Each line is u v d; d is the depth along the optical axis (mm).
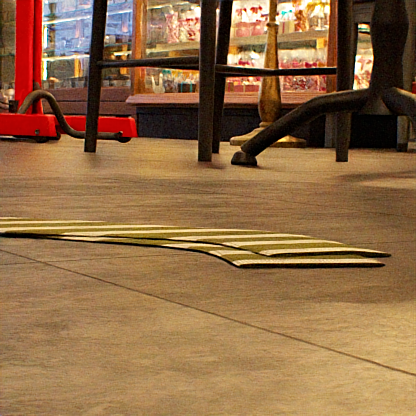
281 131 1836
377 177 1544
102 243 602
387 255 582
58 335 342
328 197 1065
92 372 293
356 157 2590
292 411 260
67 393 270
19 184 1114
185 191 1087
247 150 1853
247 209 880
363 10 3550
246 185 1231
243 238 613
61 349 321
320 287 463
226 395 273
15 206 835
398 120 3417
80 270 491
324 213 864
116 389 276
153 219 762
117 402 263
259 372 300
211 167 1711
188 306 404
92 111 2291
